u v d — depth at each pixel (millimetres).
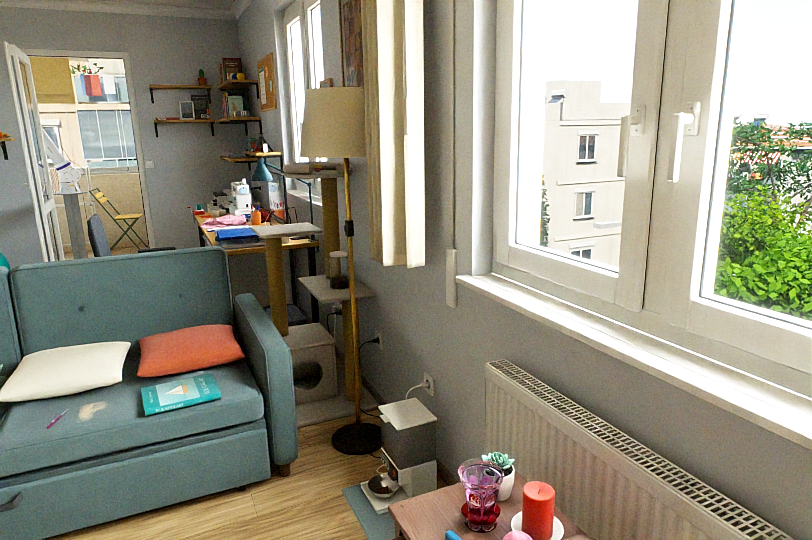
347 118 2109
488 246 1917
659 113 1232
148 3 5119
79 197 6978
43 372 2120
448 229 2030
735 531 979
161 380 2296
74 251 6144
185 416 2055
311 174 2668
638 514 1193
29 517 1907
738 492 1079
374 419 2811
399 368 2644
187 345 2348
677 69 1180
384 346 2796
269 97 4533
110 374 2160
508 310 1734
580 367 1457
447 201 2011
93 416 2011
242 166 5859
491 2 1727
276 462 2283
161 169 5542
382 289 2725
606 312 1458
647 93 1234
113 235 7229
